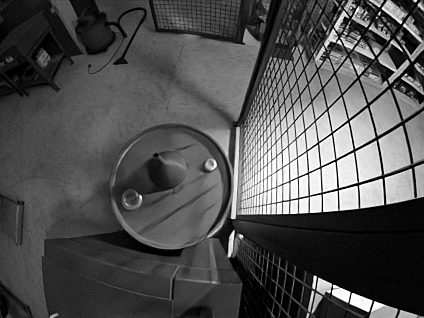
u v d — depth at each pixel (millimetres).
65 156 1432
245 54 1776
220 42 1830
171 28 1920
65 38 1522
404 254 87
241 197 1227
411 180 1365
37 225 1227
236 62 1735
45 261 367
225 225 1287
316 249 253
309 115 1563
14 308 764
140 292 369
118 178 654
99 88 1649
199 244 897
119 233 859
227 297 370
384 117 1603
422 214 82
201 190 645
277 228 442
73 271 371
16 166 1393
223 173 664
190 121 1527
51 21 1101
